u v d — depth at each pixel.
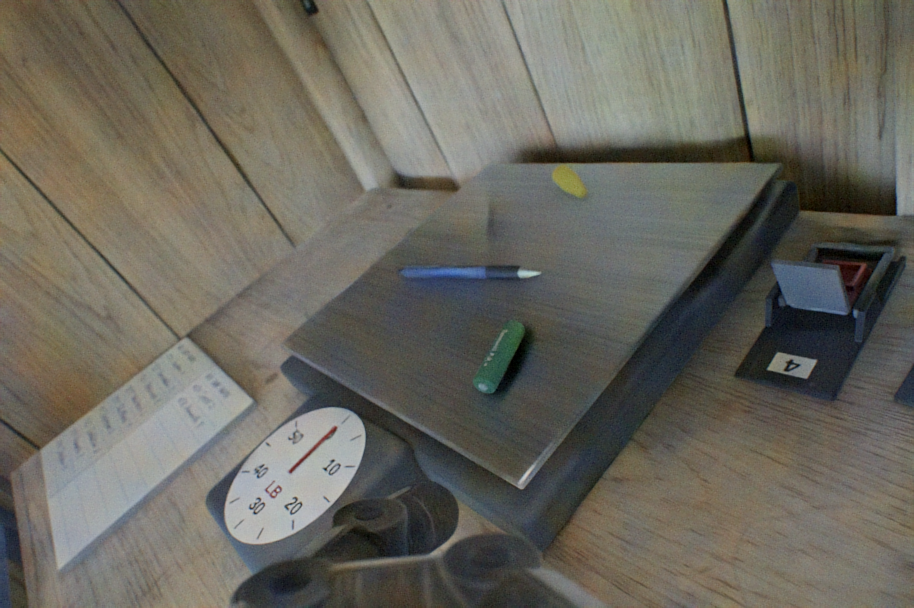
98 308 0.712
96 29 0.657
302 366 0.485
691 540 0.271
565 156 0.611
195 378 0.608
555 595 0.088
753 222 0.377
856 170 0.419
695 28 0.428
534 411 0.311
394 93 0.745
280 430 0.406
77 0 0.642
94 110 0.671
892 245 0.353
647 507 0.293
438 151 0.766
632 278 0.360
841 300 0.307
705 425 0.314
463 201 0.558
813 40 0.382
